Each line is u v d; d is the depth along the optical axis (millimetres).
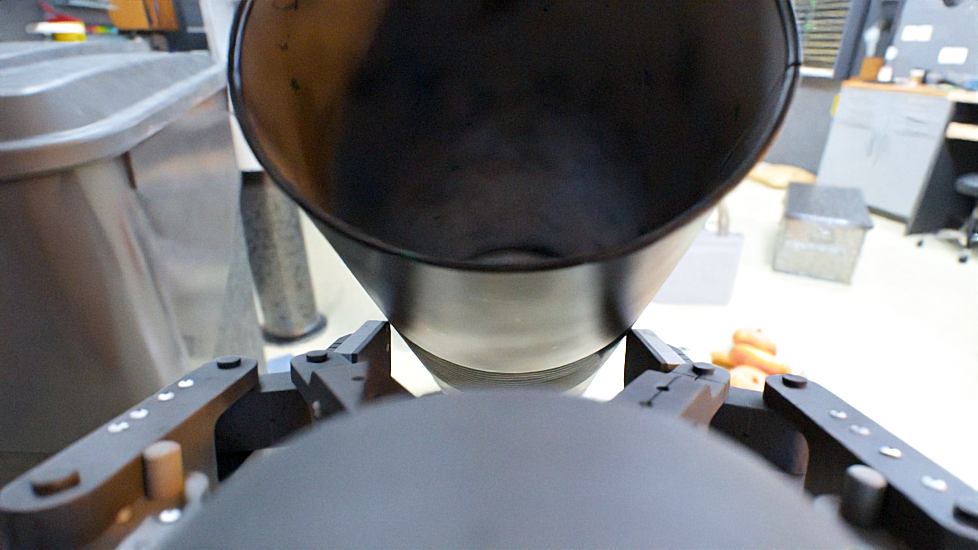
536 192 234
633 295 103
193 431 91
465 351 126
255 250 2034
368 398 87
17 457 687
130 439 81
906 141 3456
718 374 118
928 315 2427
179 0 4809
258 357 1163
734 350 1950
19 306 556
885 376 1992
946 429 1720
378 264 84
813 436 95
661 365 128
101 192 550
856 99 3754
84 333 593
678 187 146
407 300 98
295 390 116
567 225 249
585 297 90
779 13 90
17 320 565
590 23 143
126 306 613
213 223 863
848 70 4195
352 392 90
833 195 3045
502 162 214
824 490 91
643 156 165
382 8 131
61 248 539
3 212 500
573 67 160
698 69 123
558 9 143
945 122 3074
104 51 785
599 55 150
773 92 88
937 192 3287
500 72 167
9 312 558
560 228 255
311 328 2292
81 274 562
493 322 97
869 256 3084
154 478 77
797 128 4745
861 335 2267
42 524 64
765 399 114
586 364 157
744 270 2904
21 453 684
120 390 651
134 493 76
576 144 192
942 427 1729
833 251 2691
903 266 2948
